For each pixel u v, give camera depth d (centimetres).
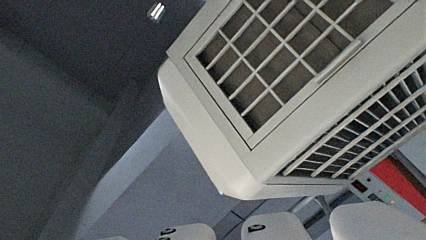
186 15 718.0
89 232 226.4
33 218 462.7
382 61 73.6
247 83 91.9
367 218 6.8
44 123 586.7
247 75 94.6
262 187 88.8
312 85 80.9
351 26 81.2
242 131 89.4
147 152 227.0
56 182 527.5
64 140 601.3
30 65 560.0
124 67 765.7
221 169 91.4
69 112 578.2
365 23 79.6
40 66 714.5
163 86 108.9
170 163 204.4
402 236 5.7
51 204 456.9
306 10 87.9
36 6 711.5
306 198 210.7
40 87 559.0
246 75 94.8
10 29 731.3
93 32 732.7
